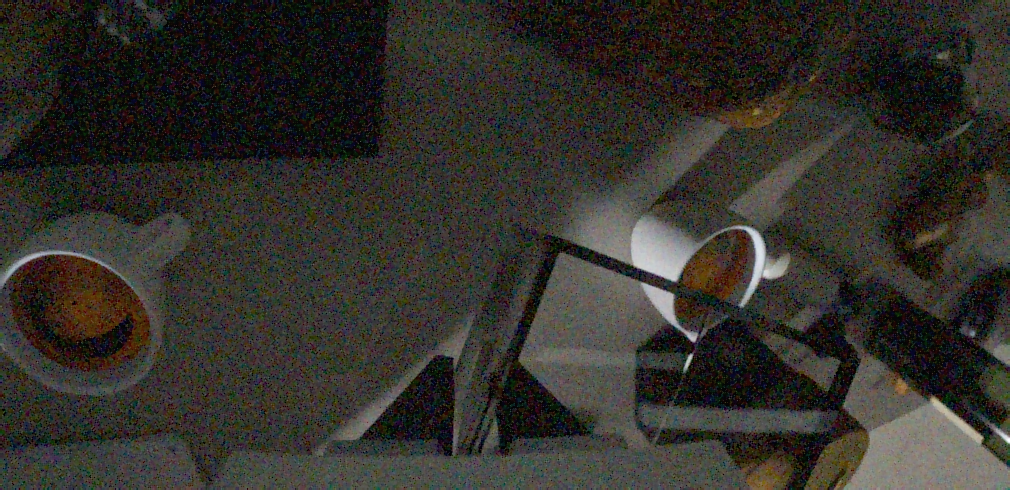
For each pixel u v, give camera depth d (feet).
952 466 3.128
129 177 0.663
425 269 0.892
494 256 0.927
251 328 0.832
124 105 0.603
